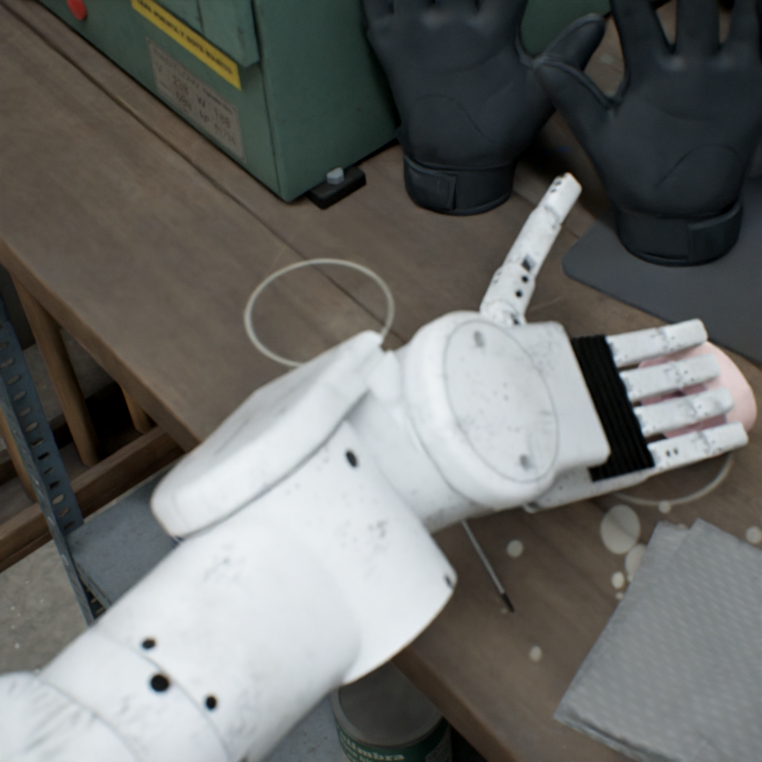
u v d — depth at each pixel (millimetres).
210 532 561
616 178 953
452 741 1543
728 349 955
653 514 880
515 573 859
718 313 971
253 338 989
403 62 970
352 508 563
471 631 837
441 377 601
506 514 886
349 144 1059
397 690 1442
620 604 837
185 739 505
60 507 1705
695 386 861
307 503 556
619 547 866
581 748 787
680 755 764
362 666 566
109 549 1723
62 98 1164
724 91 902
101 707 499
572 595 848
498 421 617
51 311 1058
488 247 1031
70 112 1152
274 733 538
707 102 907
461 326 624
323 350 979
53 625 1899
